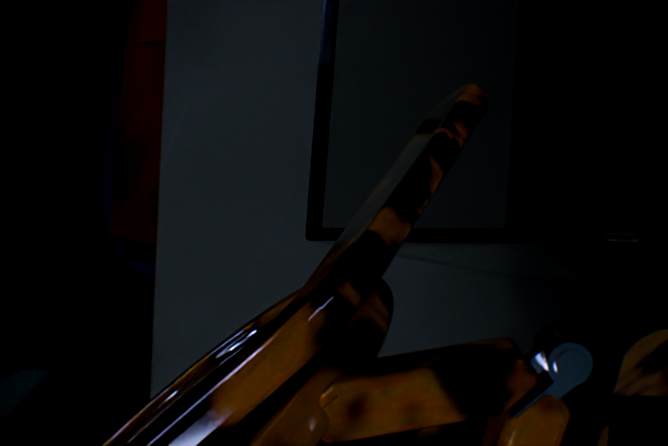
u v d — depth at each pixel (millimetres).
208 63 346
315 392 79
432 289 293
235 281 330
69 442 929
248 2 340
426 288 294
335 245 93
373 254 86
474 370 78
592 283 269
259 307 324
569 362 78
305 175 320
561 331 81
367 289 83
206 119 344
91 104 968
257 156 331
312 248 316
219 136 340
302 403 78
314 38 324
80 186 953
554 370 79
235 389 80
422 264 296
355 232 91
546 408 79
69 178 944
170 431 80
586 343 268
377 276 85
